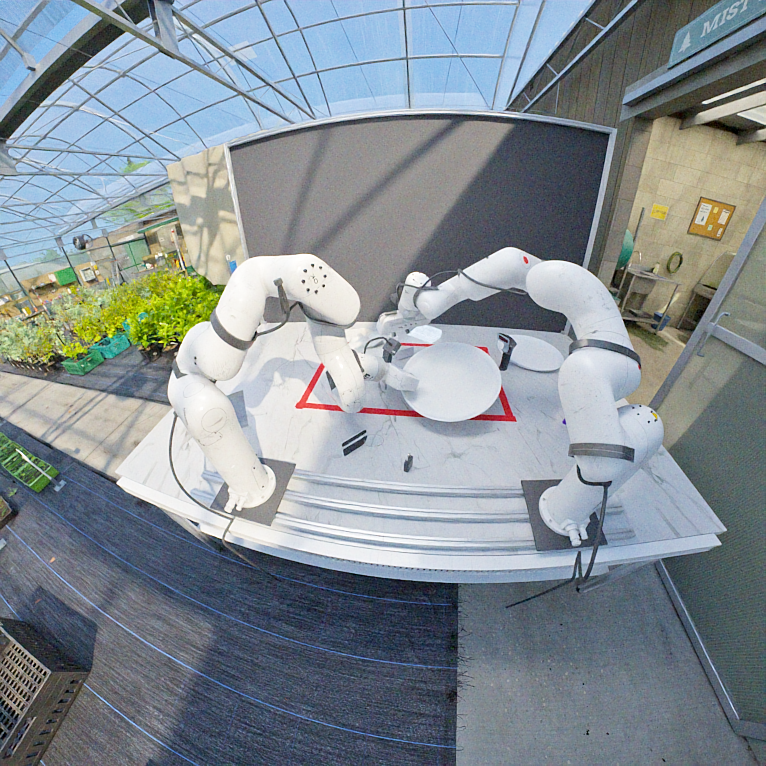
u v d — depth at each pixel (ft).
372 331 4.296
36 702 1.096
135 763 1.138
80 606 2.259
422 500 1.849
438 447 2.271
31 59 2.480
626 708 1.405
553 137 2.404
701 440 2.334
